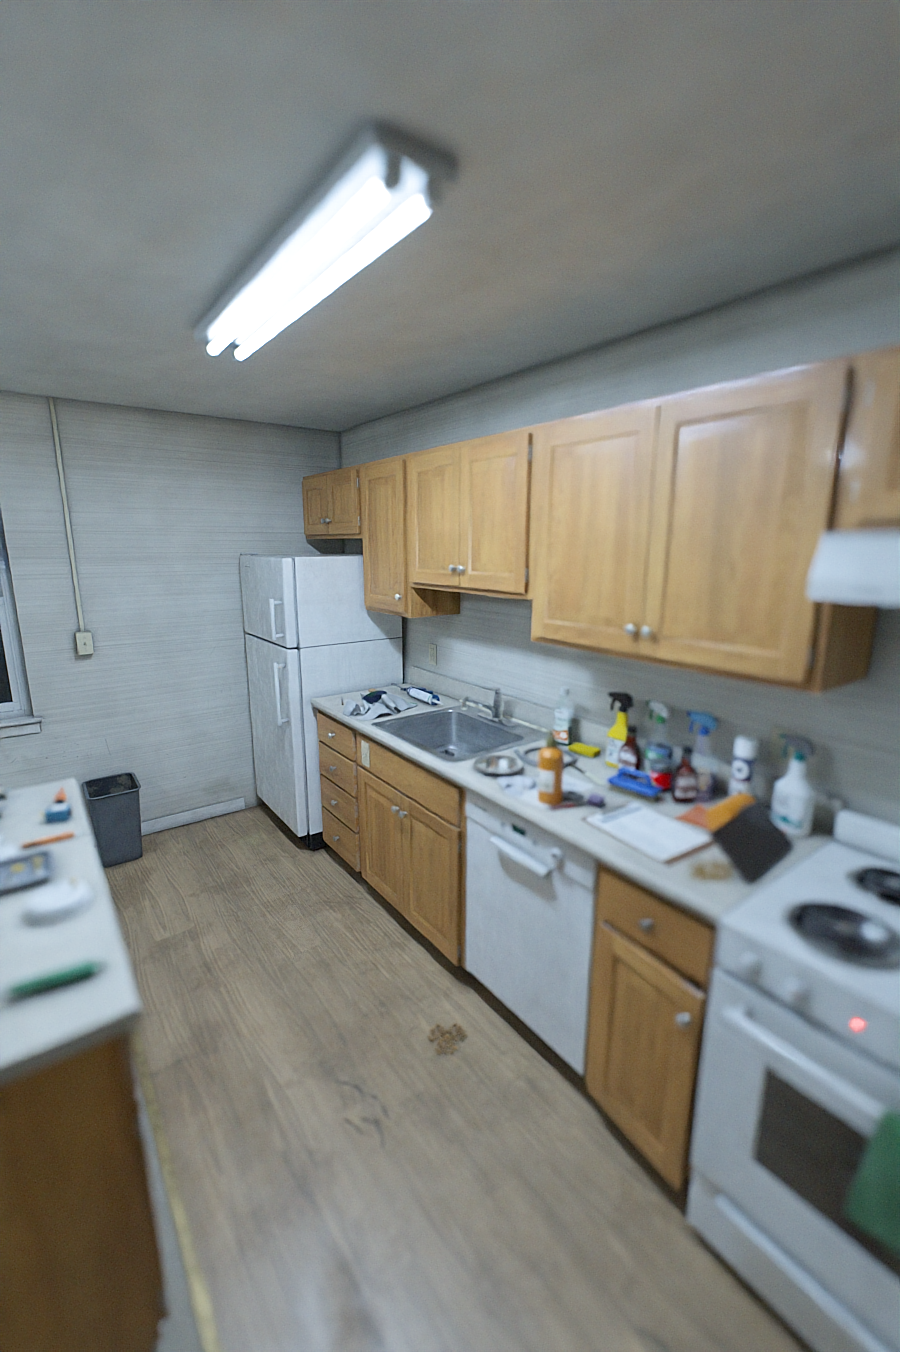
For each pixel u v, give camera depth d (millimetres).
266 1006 2230
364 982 2352
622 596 1818
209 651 3581
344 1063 1986
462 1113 1813
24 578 2978
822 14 801
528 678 2675
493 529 2255
